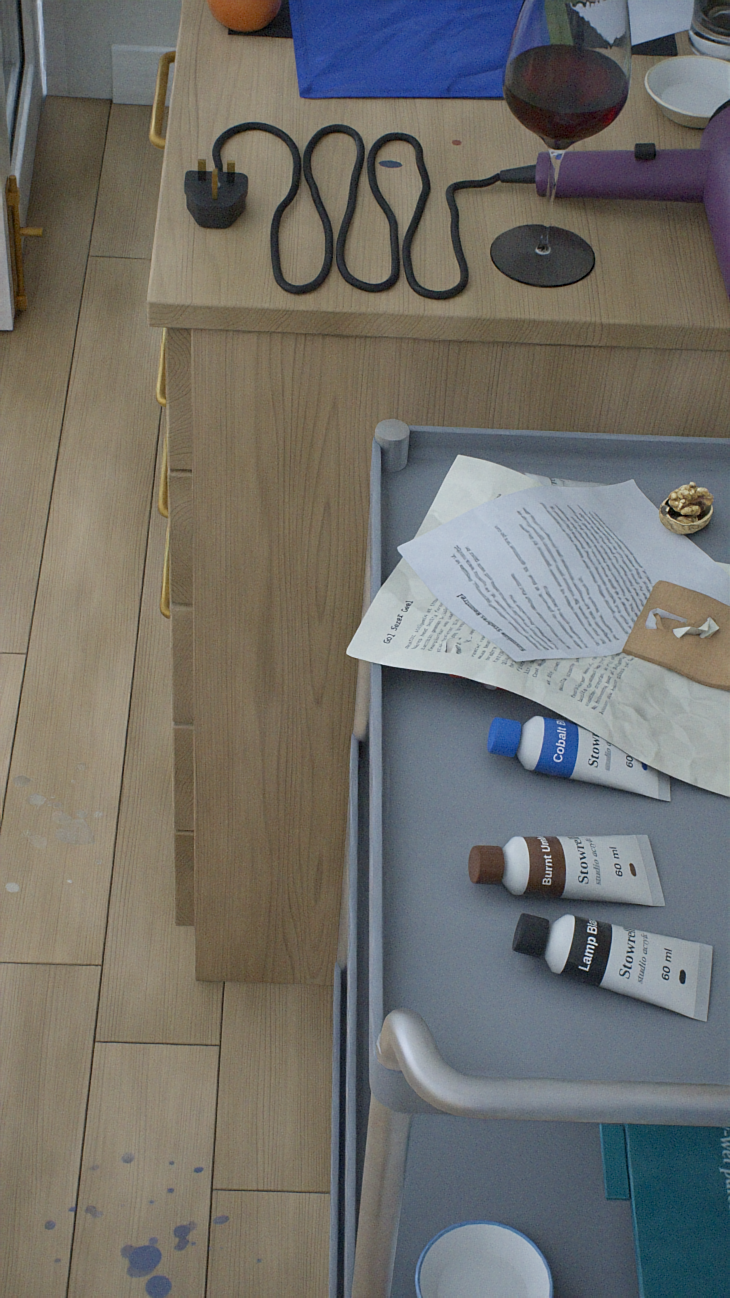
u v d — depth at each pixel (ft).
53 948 7.378
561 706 4.587
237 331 5.373
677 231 5.584
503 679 4.606
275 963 7.241
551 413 5.555
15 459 9.103
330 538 5.867
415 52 6.100
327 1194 6.782
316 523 5.828
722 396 5.514
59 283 9.961
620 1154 5.059
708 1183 5.003
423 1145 5.148
